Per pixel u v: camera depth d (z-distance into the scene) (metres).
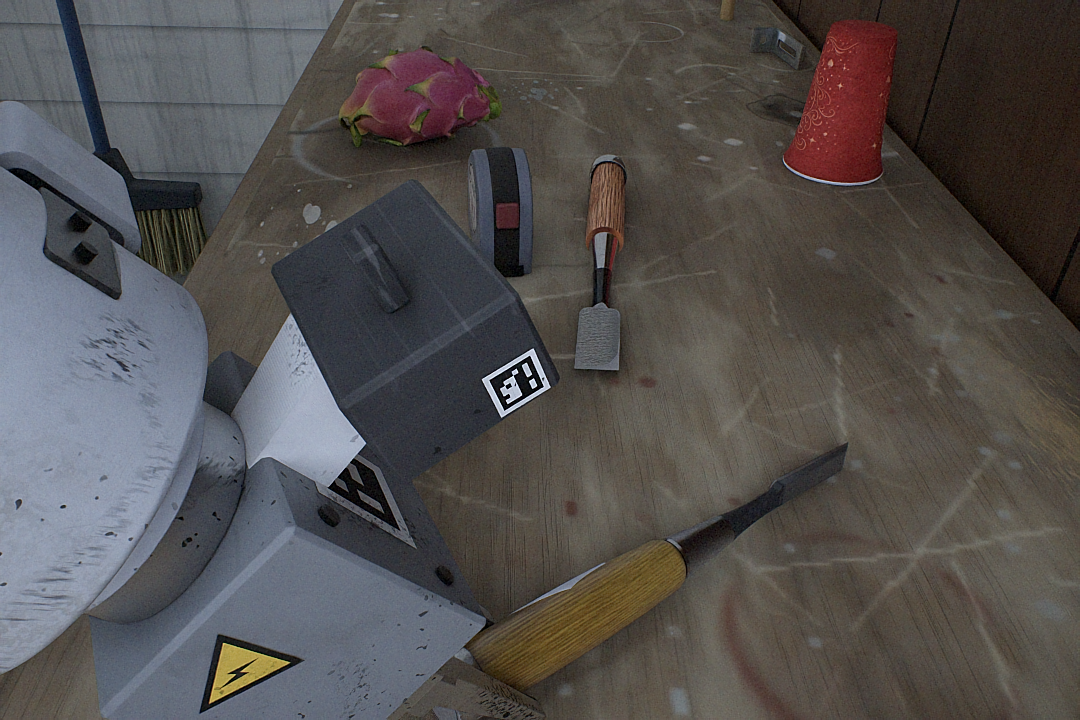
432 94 0.709
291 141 0.758
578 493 0.424
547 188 0.696
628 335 0.533
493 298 0.197
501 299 0.196
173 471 0.176
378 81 0.714
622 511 0.415
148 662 0.202
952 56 0.742
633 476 0.434
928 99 0.783
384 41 0.994
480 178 0.559
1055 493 0.432
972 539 0.406
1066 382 0.506
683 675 0.345
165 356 0.180
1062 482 0.439
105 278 0.176
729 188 0.705
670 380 0.498
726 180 0.717
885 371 0.510
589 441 0.455
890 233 0.649
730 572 0.387
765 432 0.464
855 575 0.387
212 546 0.207
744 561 0.392
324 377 0.201
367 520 0.235
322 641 0.222
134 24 1.314
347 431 0.221
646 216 0.661
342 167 0.718
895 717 0.332
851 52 0.669
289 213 0.650
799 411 0.479
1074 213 0.582
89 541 0.166
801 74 0.938
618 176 0.651
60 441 0.159
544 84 0.892
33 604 0.165
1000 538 0.407
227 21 1.314
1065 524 0.416
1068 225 0.588
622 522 0.409
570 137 0.781
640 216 0.661
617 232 0.595
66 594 0.167
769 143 0.782
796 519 0.414
